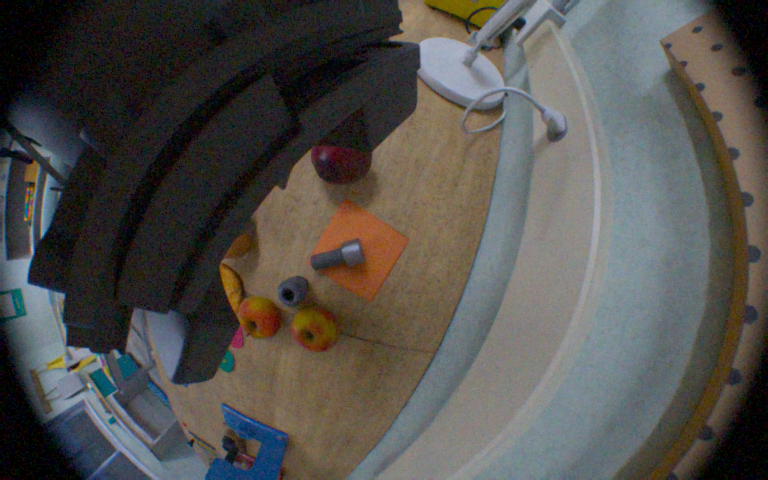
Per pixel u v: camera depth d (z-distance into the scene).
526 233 0.148
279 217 0.241
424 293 0.265
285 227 0.242
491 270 0.235
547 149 0.136
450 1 0.234
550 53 0.113
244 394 0.216
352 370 0.250
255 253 0.235
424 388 0.247
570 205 0.103
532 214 0.146
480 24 0.275
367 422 0.249
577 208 0.095
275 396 0.228
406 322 0.262
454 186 0.274
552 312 0.093
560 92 0.111
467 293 0.269
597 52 0.059
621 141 0.066
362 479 0.186
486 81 0.263
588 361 0.061
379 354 0.256
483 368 0.129
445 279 0.270
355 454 0.241
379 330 0.256
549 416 0.061
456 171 0.275
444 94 0.267
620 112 0.060
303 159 0.246
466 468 0.063
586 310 0.073
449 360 0.232
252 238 0.234
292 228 0.243
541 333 0.094
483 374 0.125
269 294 0.236
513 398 0.082
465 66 0.253
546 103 0.136
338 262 0.230
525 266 0.138
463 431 0.098
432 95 0.273
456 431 0.104
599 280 0.075
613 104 0.066
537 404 0.069
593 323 0.073
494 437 0.069
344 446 0.239
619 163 0.072
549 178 0.131
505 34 0.303
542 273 0.116
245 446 0.191
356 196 0.255
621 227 0.070
